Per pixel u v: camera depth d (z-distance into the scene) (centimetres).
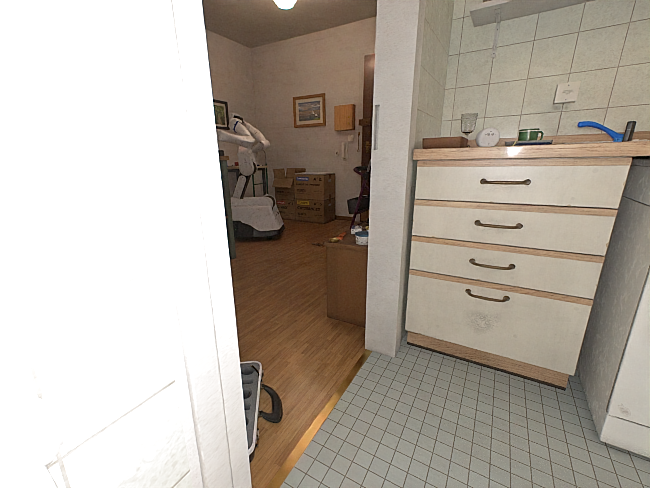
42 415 19.3
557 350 111.1
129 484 36.3
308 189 417.8
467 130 137.7
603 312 108.2
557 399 114.8
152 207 34.0
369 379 125.3
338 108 397.7
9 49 23.3
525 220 106.0
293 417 107.7
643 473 89.1
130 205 31.9
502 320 117.8
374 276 133.2
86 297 29.6
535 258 107.3
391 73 109.5
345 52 384.6
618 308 96.7
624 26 123.7
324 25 378.5
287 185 430.7
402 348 145.2
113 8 28.7
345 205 437.5
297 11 342.1
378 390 119.4
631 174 103.5
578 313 105.1
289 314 178.1
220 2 321.5
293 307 186.4
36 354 27.0
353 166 416.6
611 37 126.1
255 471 89.7
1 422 18.3
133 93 30.9
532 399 114.8
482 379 124.9
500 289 115.2
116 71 29.3
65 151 26.8
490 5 126.9
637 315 84.6
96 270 30.1
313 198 417.5
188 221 36.8
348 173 422.9
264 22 368.3
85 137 27.9
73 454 30.7
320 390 119.8
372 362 135.6
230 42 420.7
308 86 421.1
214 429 45.4
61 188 26.9
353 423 105.0
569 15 130.4
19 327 25.8
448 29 146.2
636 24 122.1
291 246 315.5
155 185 34.0
